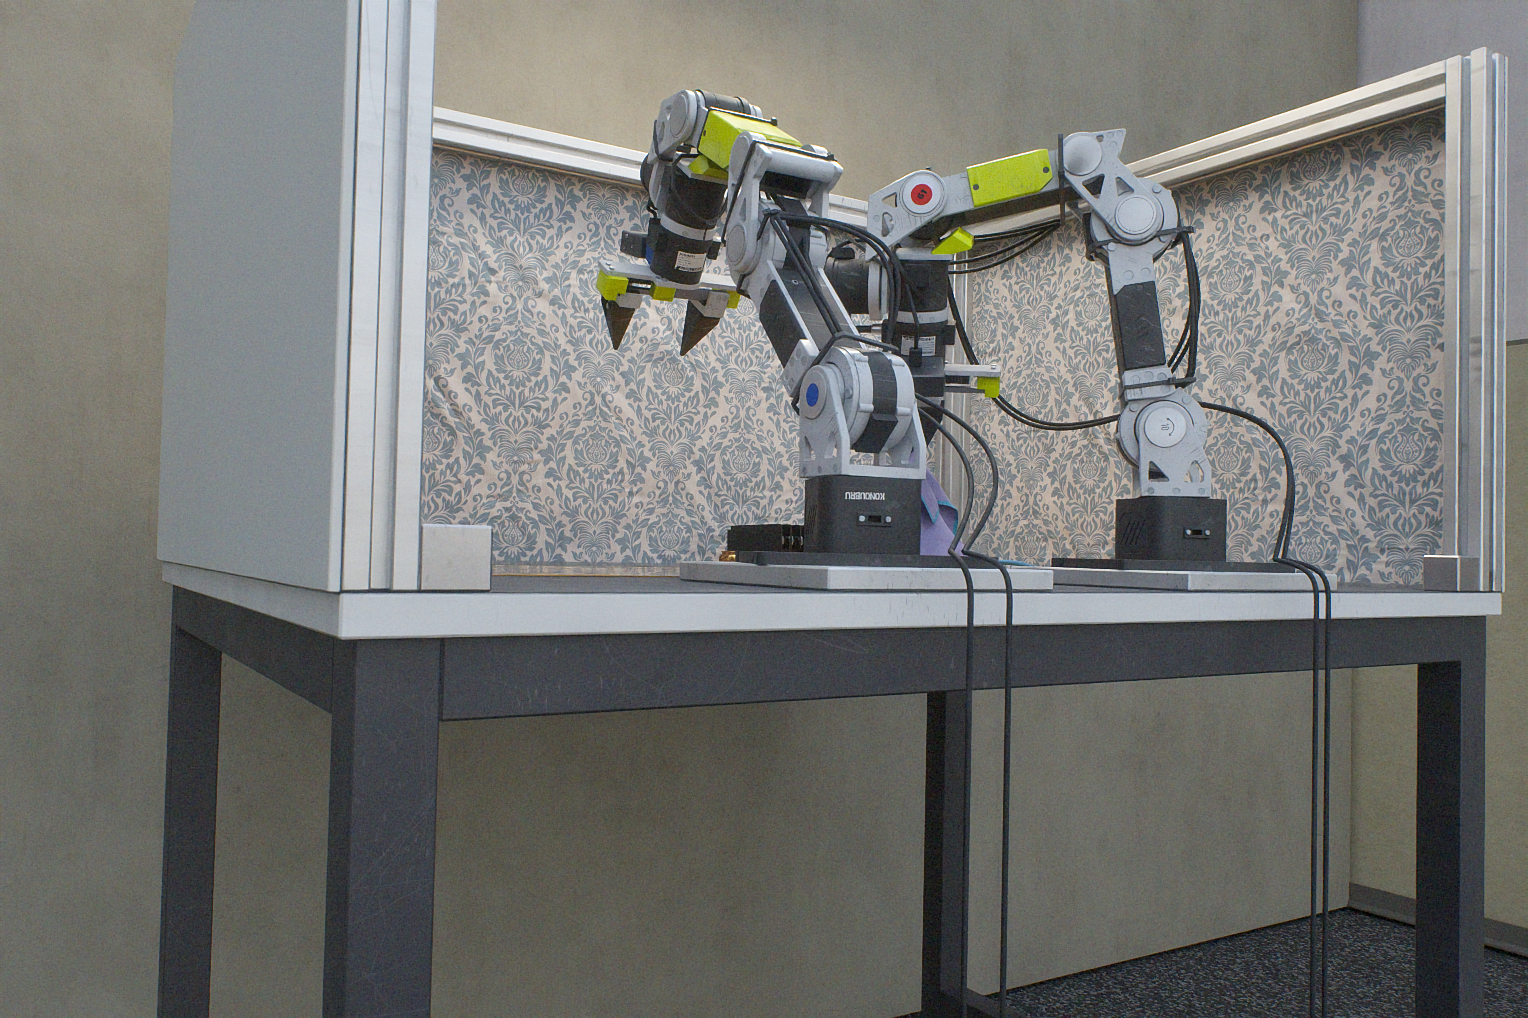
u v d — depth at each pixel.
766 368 1.736
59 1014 1.524
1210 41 2.794
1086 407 1.691
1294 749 2.939
